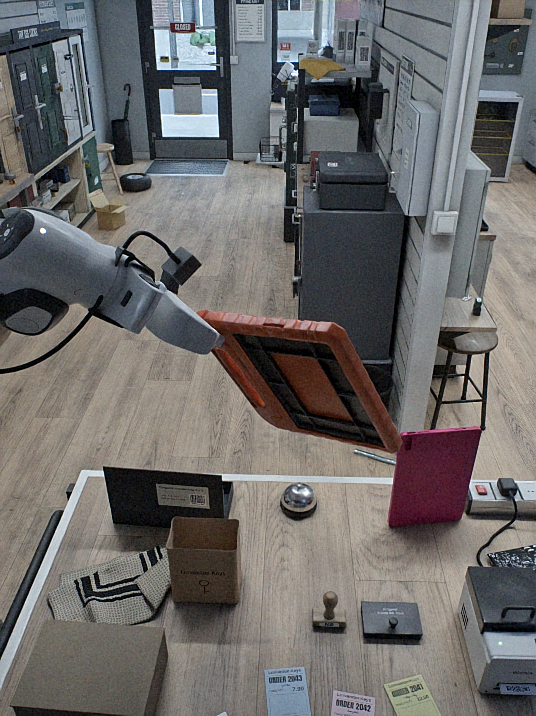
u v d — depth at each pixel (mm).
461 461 1277
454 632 1135
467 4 1868
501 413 3084
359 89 4424
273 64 6904
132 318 769
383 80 3287
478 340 2774
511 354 3570
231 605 1186
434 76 2184
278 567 1263
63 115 4704
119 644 1028
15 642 1116
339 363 809
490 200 6067
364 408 874
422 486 1301
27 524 2453
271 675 1063
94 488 1459
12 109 3851
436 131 2119
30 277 736
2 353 3578
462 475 1299
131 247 4990
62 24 5687
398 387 2799
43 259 720
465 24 1897
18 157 3964
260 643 1117
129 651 1017
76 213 5410
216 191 6305
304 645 1114
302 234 2847
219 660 1089
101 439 2910
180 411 3099
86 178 5327
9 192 3380
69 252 735
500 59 6693
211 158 7403
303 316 2832
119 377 3363
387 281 2727
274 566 1265
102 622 1123
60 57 4633
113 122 6967
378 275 2713
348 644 1115
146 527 1355
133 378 3354
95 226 5417
